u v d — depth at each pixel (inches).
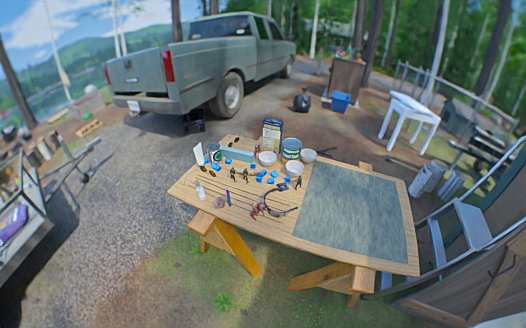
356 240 24.80
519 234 7.60
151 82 69.71
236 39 92.31
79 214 50.60
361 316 32.59
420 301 24.82
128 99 80.93
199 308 34.97
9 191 25.86
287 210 29.66
